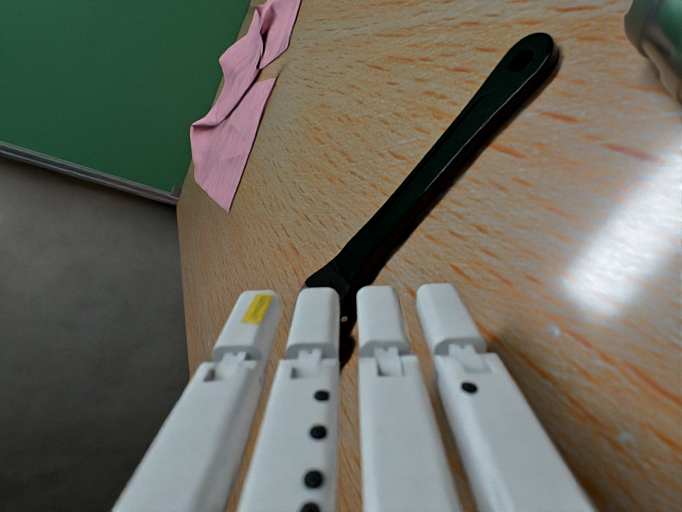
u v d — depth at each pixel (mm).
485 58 166
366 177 221
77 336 918
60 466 1127
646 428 92
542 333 118
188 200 680
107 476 1240
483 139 152
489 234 143
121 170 715
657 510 87
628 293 102
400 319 99
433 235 166
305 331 95
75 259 816
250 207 383
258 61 486
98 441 1137
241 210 405
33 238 759
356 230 216
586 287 111
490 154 151
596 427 101
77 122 645
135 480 58
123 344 987
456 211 159
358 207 220
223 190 481
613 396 99
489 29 169
